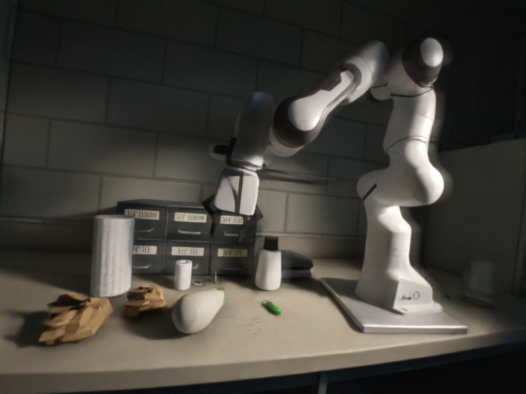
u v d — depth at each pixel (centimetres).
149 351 34.2
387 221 55.4
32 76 73.9
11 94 72.6
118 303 47.0
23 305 41.7
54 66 75.5
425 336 44.8
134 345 35.1
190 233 62.8
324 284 67.7
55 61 75.5
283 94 95.6
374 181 58.6
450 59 116.7
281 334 42.0
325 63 99.7
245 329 42.6
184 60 85.6
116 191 82.0
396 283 51.8
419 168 47.3
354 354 39.1
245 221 47.9
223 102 89.8
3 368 27.2
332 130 101.9
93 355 31.9
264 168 94.4
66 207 78.4
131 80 81.7
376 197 58.8
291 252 83.6
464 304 61.9
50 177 76.8
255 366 34.8
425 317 49.6
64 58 76.1
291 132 39.2
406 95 54.3
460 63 118.5
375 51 49.5
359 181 66.8
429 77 49.1
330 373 42.1
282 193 97.4
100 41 78.6
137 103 82.4
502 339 48.6
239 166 50.6
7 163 73.4
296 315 49.5
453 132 119.1
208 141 89.3
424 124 53.1
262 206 95.5
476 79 121.8
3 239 72.1
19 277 52.9
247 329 42.7
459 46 118.1
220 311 48.2
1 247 72.1
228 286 61.6
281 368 35.8
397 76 52.4
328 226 103.2
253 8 91.0
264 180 95.2
